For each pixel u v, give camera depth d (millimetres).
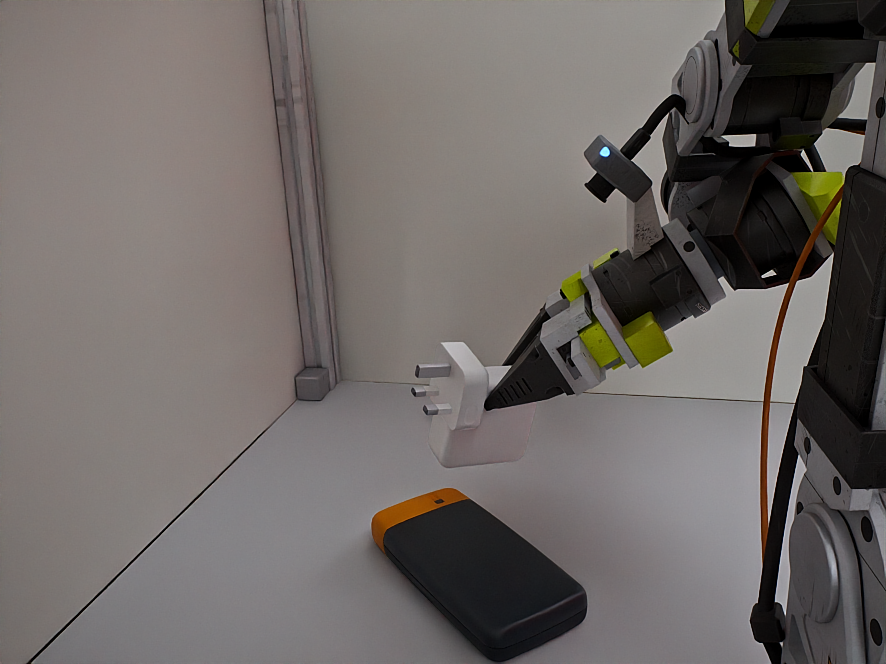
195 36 654
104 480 563
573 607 494
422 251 838
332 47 791
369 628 514
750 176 464
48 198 502
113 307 566
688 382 816
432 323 862
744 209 461
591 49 735
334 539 611
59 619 524
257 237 768
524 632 476
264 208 780
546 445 738
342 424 802
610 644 490
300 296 856
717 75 437
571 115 758
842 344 289
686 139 486
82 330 536
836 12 367
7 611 481
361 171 825
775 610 356
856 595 291
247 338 756
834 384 297
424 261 841
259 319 778
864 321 272
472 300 843
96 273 547
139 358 597
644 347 457
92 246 543
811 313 766
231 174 717
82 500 542
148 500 614
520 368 489
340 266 866
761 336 784
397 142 807
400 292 859
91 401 547
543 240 804
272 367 808
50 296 506
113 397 569
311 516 643
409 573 545
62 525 524
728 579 543
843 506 289
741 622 503
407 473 702
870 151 274
